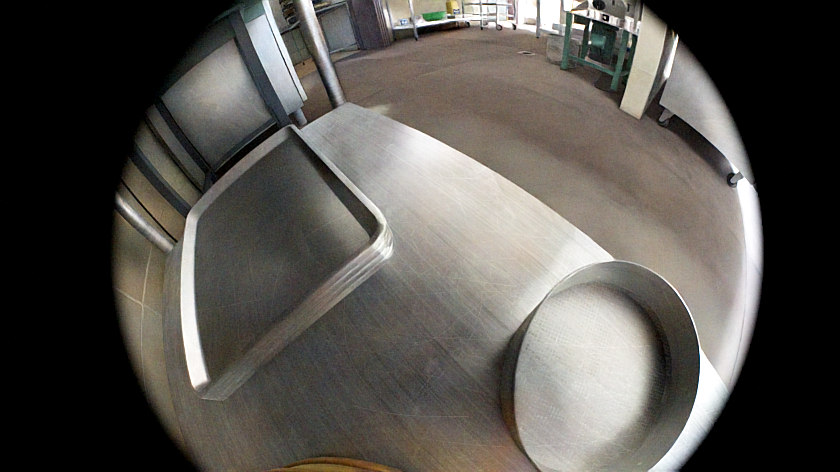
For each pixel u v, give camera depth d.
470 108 0.790
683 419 0.078
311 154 0.293
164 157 0.449
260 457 0.133
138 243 0.247
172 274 0.284
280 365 0.189
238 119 0.677
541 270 0.210
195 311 0.199
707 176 0.524
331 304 0.194
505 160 0.611
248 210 0.277
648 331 0.160
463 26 2.379
